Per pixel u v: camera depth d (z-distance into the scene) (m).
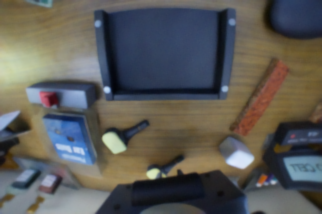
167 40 0.125
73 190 0.280
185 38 0.123
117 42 0.127
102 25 0.105
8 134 0.211
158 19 0.115
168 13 0.112
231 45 0.108
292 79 0.143
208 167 0.227
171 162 0.212
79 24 0.127
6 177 0.291
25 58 0.144
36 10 0.116
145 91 0.142
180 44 0.126
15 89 0.168
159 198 0.088
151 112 0.177
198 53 0.129
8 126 0.212
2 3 0.114
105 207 0.087
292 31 0.100
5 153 0.199
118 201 0.096
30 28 0.125
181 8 0.110
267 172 0.228
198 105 0.169
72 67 0.151
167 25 0.118
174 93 0.135
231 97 0.162
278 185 0.258
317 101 0.155
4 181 0.281
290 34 0.104
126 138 0.182
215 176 0.113
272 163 0.182
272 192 0.245
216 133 0.190
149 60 0.135
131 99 0.138
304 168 0.158
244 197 0.070
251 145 0.201
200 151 0.208
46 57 0.144
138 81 0.146
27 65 0.149
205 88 0.146
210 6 0.115
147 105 0.172
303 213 0.208
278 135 0.176
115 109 0.177
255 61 0.138
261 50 0.131
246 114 0.160
